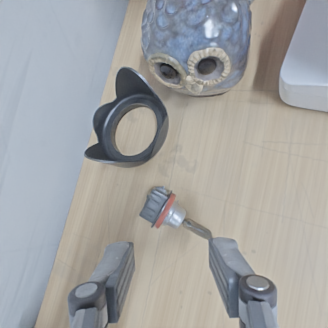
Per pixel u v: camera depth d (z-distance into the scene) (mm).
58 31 219
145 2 257
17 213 215
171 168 206
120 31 266
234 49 141
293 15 188
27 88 203
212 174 190
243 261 92
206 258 180
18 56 192
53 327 224
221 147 191
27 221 225
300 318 149
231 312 82
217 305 170
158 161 213
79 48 242
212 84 162
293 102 164
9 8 182
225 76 154
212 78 157
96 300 73
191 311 177
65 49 228
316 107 160
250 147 182
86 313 68
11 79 191
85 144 272
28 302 243
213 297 172
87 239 228
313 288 149
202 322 172
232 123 192
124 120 238
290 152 170
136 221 210
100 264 96
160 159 212
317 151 163
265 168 175
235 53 143
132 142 228
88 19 245
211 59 144
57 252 241
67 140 249
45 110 221
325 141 162
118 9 281
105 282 85
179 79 162
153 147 194
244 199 177
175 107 216
